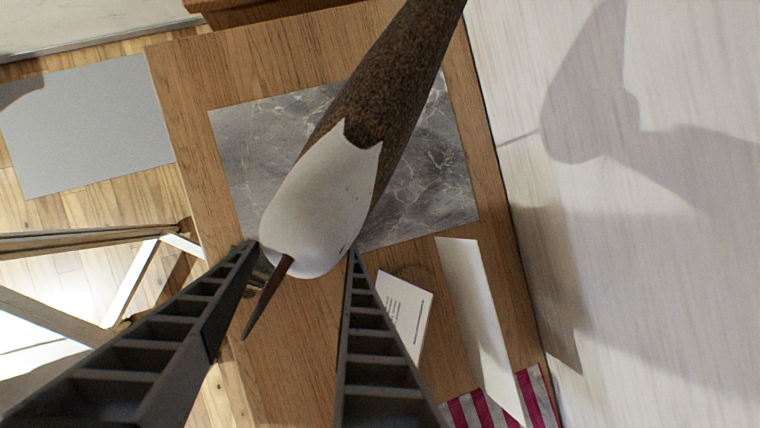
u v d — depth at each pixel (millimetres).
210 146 396
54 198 1160
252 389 409
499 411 445
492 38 381
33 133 1142
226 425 1245
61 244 695
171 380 88
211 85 394
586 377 378
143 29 1137
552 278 392
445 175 427
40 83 1141
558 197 343
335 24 408
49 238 652
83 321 471
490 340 348
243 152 398
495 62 388
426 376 433
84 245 753
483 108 432
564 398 438
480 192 435
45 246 657
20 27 998
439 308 433
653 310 267
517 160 397
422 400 88
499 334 326
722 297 213
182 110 391
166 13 1099
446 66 425
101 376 84
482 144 433
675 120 212
